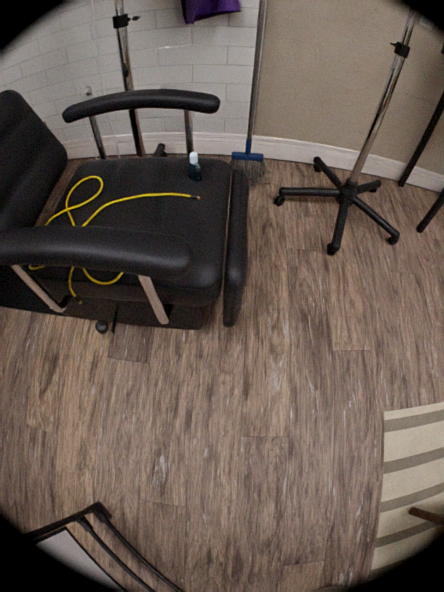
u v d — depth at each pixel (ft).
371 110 3.681
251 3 2.391
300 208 4.252
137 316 2.918
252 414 2.861
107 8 2.278
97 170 2.480
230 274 2.104
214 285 2.078
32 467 2.287
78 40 2.655
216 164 2.572
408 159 4.381
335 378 3.069
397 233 3.760
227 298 2.275
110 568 1.780
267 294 3.541
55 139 2.287
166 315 2.154
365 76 3.167
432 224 4.363
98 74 3.278
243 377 3.053
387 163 4.538
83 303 2.730
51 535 1.190
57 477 2.293
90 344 3.116
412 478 2.409
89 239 1.330
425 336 3.335
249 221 4.072
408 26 1.591
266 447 2.690
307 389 3.006
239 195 2.475
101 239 1.340
